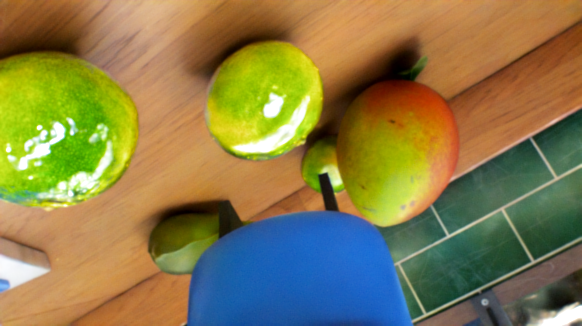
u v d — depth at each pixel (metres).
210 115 0.216
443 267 0.576
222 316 0.133
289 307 0.127
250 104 0.204
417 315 0.582
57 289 0.509
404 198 0.317
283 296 0.129
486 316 0.544
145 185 0.348
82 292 0.584
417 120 0.323
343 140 0.345
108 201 0.341
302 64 0.215
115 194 0.335
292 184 0.588
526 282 0.538
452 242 0.575
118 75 0.207
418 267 0.587
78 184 0.152
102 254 0.465
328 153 0.418
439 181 0.329
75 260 0.439
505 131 0.546
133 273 0.626
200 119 0.290
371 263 0.141
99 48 0.184
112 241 0.440
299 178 0.575
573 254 0.522
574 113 0.538
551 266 0.529
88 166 0.150
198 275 0.153
